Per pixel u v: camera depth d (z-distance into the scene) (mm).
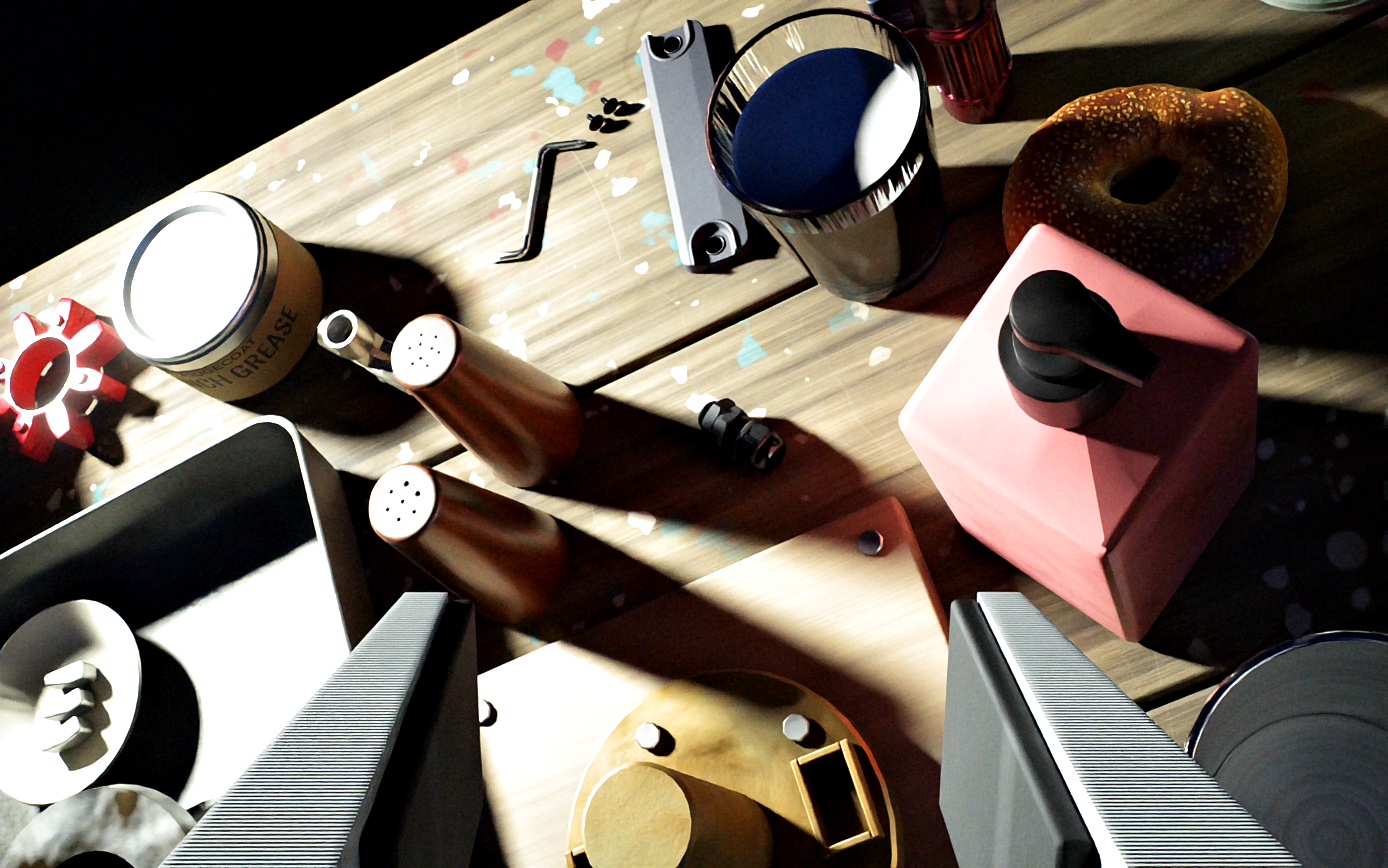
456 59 717
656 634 567
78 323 731
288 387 689
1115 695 91
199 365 653
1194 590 521
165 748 645
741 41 662
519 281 663
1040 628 101
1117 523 412
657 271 639
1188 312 423
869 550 546
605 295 644
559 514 618
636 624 571
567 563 607
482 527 553
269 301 654
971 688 100
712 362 616
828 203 525
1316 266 541
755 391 605
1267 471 525
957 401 436
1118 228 541
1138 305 427
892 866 494
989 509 465
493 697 582
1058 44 606
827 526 557
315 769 82
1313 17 572
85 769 651
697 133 645
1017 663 96
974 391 434
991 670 97
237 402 697
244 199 736
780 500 586
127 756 651
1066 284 379
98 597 684
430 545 535
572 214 664
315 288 686
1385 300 529
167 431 706
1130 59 593
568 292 652
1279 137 544
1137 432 415
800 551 557
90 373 708
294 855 73
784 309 612
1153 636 520
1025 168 564
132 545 677
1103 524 412
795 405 596
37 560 666
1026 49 611
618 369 632
